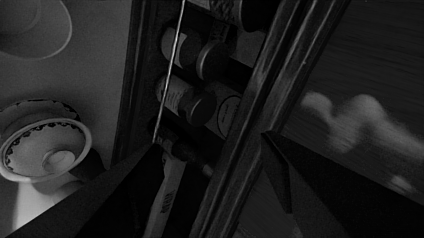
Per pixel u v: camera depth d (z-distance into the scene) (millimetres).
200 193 799
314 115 254
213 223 336
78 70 384
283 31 230
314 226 53
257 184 314
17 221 450
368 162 232
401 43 205
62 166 342
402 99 210
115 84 440
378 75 217
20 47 275
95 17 364
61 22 280
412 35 200
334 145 247
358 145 235
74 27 351
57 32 286
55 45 280
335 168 59
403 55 205
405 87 207
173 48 366
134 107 434
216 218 330
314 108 253
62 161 344
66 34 277
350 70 228
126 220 67
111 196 60
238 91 535
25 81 344
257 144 268
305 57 223
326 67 240
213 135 719
